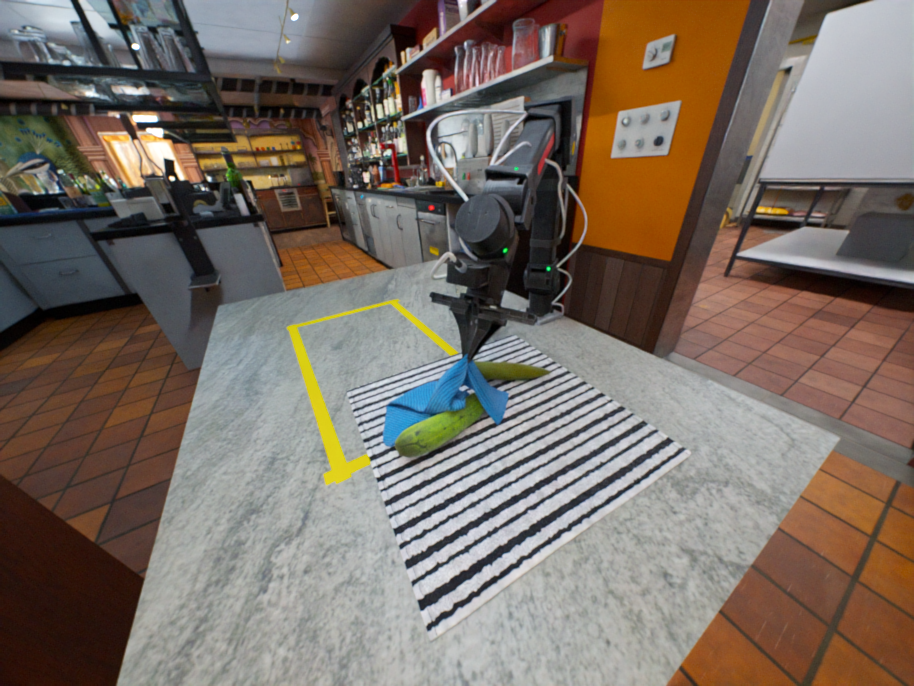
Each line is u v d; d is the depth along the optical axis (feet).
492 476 1.316
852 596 2.730
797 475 1.258
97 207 9.764
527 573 1.010
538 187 2.033
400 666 0.836
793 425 1.485
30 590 1.517
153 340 8.013
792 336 6.529
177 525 1.215
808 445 1.381
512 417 1.615
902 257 8.118
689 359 6.003
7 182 15.980
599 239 6.011
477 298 1.405
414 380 1.944
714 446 1.404
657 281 5.309
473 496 1.241
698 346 6.384
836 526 3.238
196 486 1.367
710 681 2.339
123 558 3.345
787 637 2.527
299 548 1.116
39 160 16.214
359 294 3.405
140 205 5.239
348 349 2.357
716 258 11.524
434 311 2.893
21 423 5.398
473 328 1.558
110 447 4.796
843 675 2.326
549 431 1.518
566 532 1.102
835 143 7.127
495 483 1.287
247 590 1.010
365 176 13.950
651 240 5.184
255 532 1.175
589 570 1.008
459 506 1.208
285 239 19.910
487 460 1.389
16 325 8.612
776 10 3.427
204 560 1.097
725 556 1.021
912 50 5.991
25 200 9.406
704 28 3.835
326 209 22.793
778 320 7.156
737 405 1.621
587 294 6.671
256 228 5.411
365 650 0.868
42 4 7.428
